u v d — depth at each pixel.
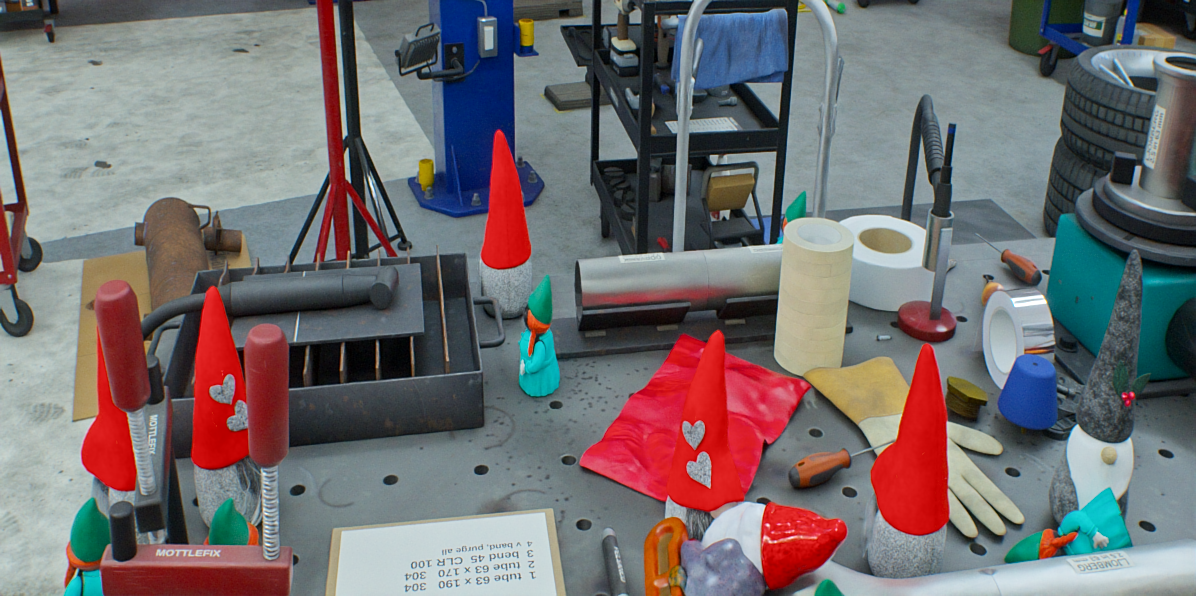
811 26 6.533
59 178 4.268
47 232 3.858
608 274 1.327
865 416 1.221
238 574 0.762
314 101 5.125
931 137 1.464
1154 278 1.259
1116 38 5.308
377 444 1.174
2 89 3.366
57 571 2.416
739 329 1.390
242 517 0.906
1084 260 1.361
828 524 0.868
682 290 1.344
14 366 3.116
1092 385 1.031
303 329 1.210
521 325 1.400
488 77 4.109
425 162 4.220
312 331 1.207
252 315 1.233
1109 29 5.573
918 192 4.405
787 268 1.291
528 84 5.436
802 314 1.289
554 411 1.237
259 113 4.964
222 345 0.988
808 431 1.220
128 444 0.979
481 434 1.195
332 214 3.078
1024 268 1.531
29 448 2.792
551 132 4.866
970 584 0.917
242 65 5.561
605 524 1.074
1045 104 5.407
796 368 1.316
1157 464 1.186
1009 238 4.040
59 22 6.132
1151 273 1.268
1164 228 1.261
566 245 3.894
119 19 6.220
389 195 4.223
